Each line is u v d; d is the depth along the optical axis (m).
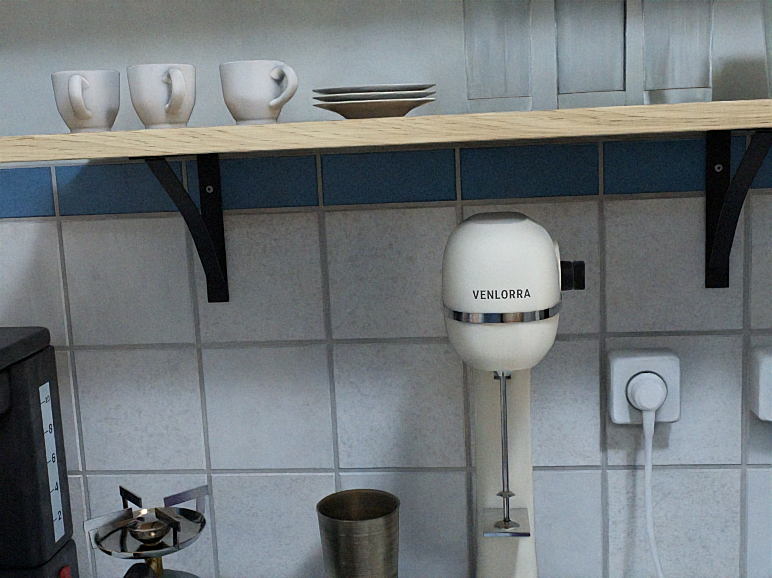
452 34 1.003
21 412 0.957
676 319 1.019
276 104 0.862
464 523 1.081
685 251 1.006
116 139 0.792
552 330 0.798
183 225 1.056
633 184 1.000
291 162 1.033
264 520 1.104
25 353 0.957
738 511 1.047
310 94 1.028
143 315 1.078
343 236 1.040
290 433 1.084
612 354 1.010
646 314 1.021
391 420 1.069
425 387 1.059
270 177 1.038
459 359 1.050
